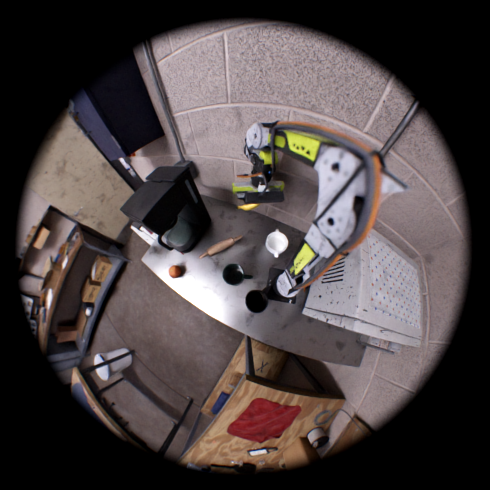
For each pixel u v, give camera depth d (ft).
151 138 1.004
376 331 0.439
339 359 0.926
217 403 1.758
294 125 0.275
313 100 0.410
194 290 1.437
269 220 1.921
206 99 0.631
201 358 2.996
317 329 1.170
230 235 1.799
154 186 0.909
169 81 0.430
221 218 1.950
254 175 0.858
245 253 1.666
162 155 1.606
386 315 0.469
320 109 0.445
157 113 0.808
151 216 0.797
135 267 4.476
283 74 0.315
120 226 4.451
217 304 1.364
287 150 0.414
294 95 0.434
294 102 0.483
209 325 3.572
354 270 0.731
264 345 2.730
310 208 1.392
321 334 1.133
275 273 1.482
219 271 1.555
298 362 1.928
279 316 1.286
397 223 0.709
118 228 4.361
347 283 0.755
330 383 1.019
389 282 0.577
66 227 1.883
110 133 0.522
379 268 0.641
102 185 2.803
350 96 0.254
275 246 1.692
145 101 0.577
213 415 1.528
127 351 2.628
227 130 0.922
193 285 1.466
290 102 0.495
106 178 2.849
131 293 3.907
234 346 3.248
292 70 0.268
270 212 1.893
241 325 1.250
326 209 0.356
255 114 0.686
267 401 0.754
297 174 1.079
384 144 0.357
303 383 1.499
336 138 0.187
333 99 0.335
